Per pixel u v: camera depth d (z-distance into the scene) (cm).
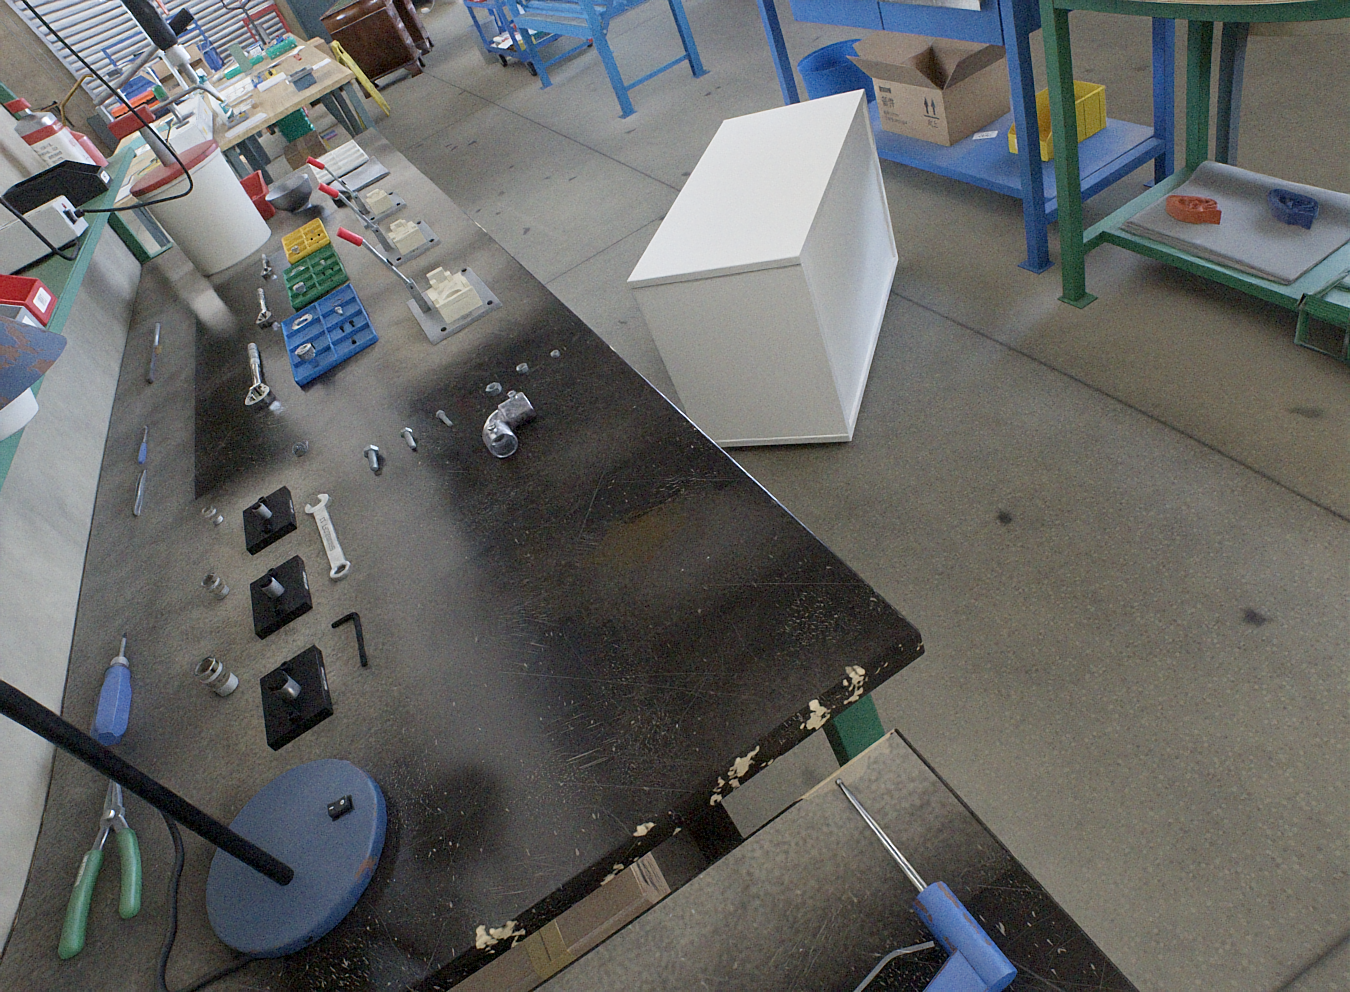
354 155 219.4
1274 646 133.1
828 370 185.0
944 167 250.8
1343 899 106.7
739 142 217.0
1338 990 101.3
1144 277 209.0
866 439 201.5
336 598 85.2
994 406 194.7
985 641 152.6
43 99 1039.2
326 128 590.9
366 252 159.3
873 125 289.0
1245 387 173.0
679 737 59.7
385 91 729.1
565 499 83.9
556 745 62.9
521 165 441.8
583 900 103.7
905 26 214.1
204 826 53.1
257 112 382.0
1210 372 179.3
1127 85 284.1
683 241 187.2
